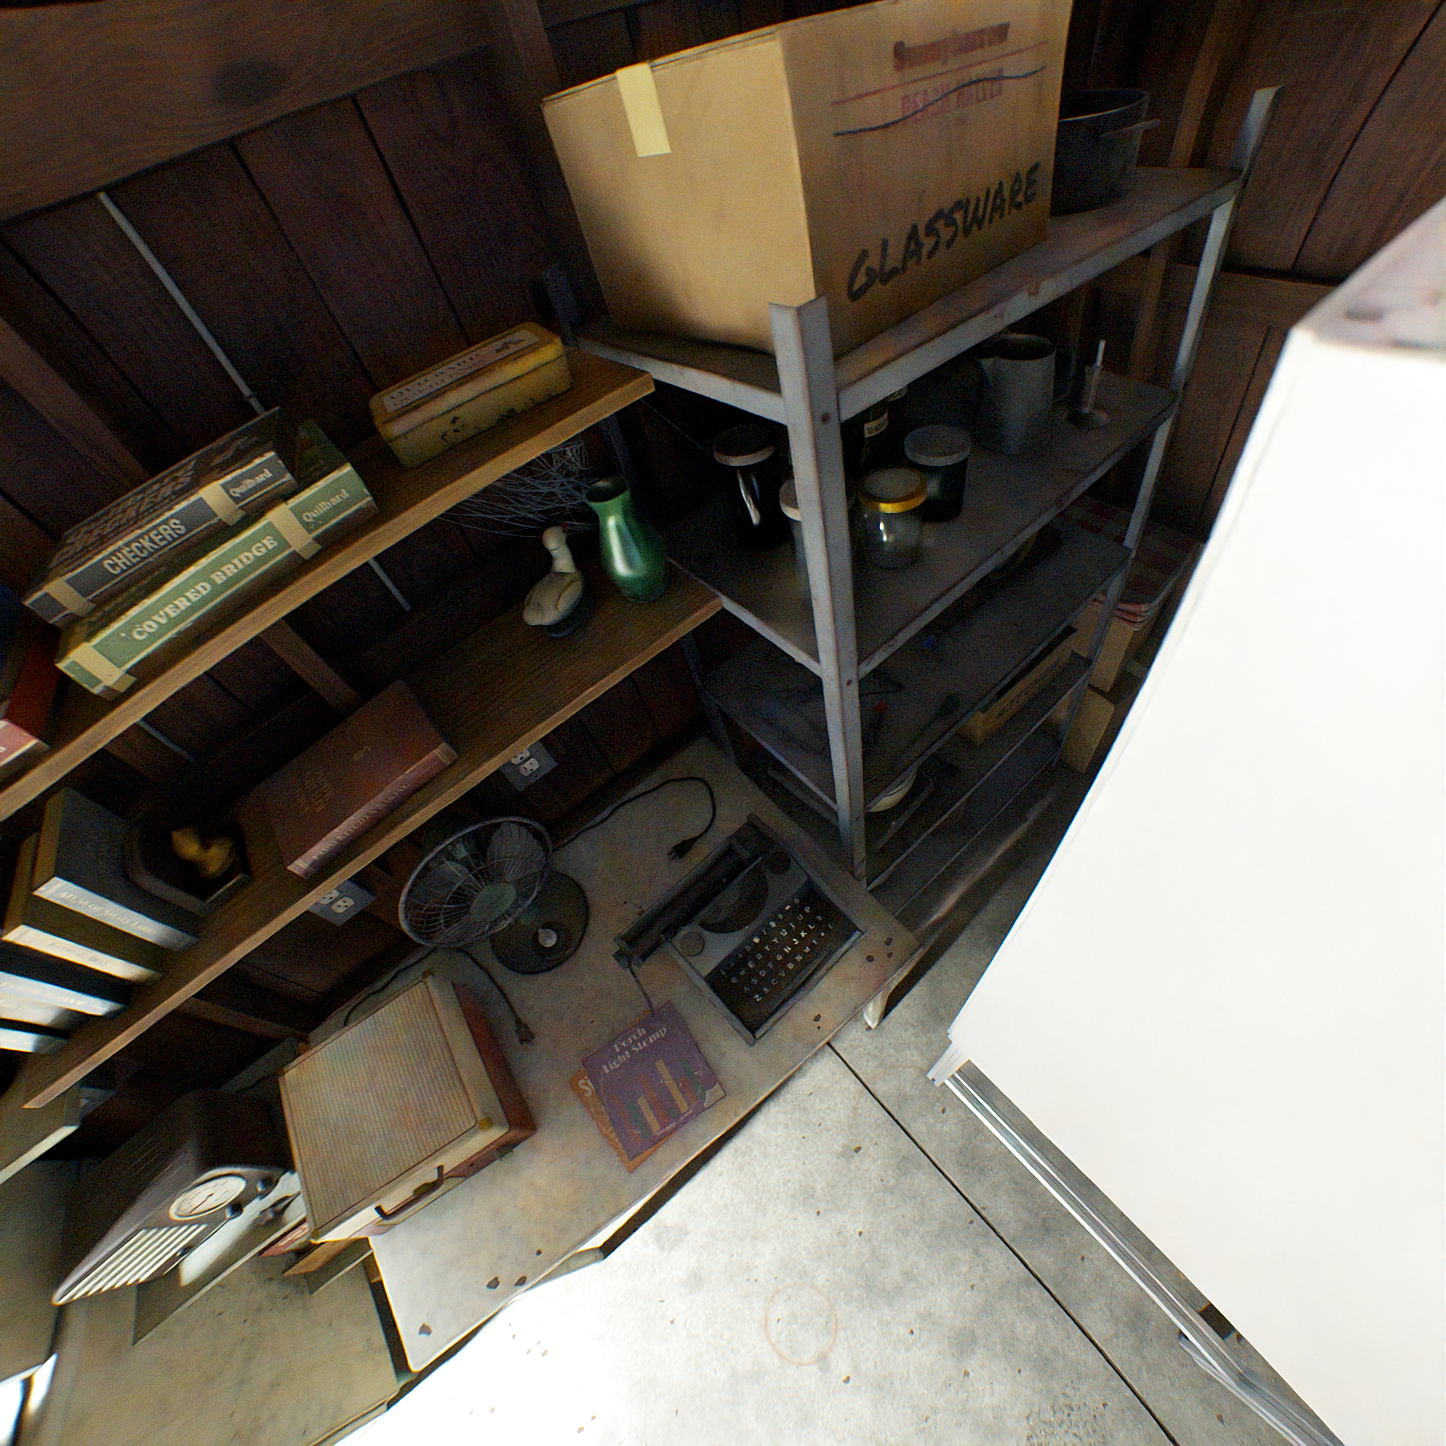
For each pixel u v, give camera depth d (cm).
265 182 55.0
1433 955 19.3
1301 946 24.6
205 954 66.7
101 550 44.5
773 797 151.7
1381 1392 43.7
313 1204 78.1
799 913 107.2
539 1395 120.4
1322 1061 27.1
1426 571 13.8
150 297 54.5
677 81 41.1
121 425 56.7
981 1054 84.6
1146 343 128.1
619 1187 87.1
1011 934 53.1
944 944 167.9
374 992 116.1
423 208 65.0
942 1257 122.4
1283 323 105.5
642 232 56.4
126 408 58.4
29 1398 76.9
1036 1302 112.4
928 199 48.8
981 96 46.1
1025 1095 78.7
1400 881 18.9
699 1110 91.0
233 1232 91.7
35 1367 77.9
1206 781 24.8
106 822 65.3
